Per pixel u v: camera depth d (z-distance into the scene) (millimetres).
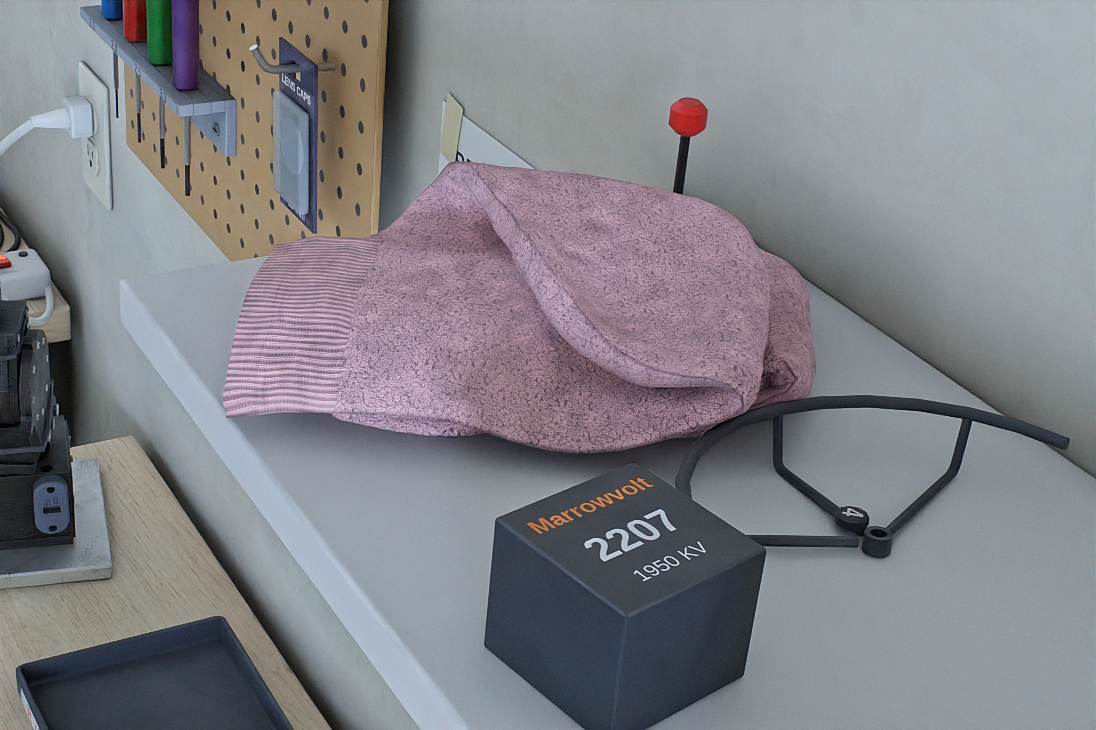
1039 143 564
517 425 534
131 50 1197
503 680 449
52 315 1644
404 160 982
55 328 1652
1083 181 551
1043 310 576
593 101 796
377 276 574
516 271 585
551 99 829
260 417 552
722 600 434
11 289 1634
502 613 448
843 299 666
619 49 770
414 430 548
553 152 836
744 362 526
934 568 511
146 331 608
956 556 518
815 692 456
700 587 424
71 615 1306
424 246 597
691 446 515
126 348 1553
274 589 1317
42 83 1639
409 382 532
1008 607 497
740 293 568
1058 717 456
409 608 472
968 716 453
